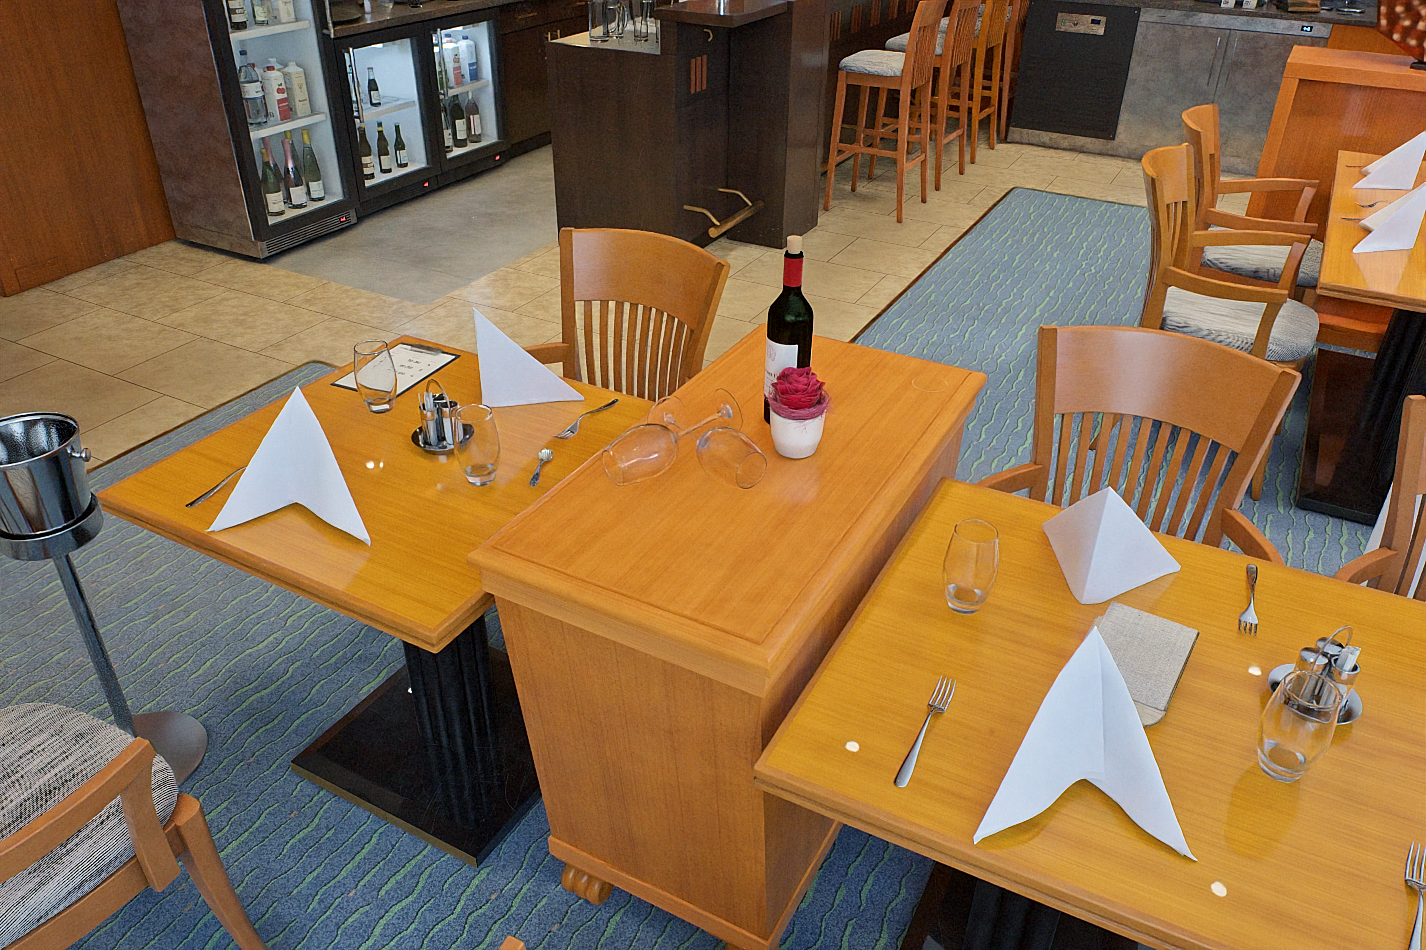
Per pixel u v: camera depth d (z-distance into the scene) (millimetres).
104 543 2972
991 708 1398
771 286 4665
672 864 1758
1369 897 1153
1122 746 1226
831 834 1941
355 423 2037
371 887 2025
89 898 1500
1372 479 3188
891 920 1976
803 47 4689
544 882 2039
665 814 1674
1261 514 3157
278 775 2259
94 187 4710
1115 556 1549
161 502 1796
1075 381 2100
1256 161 6213
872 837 2138
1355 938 1110
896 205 5673
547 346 2591
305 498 1755
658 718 1524
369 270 4786
